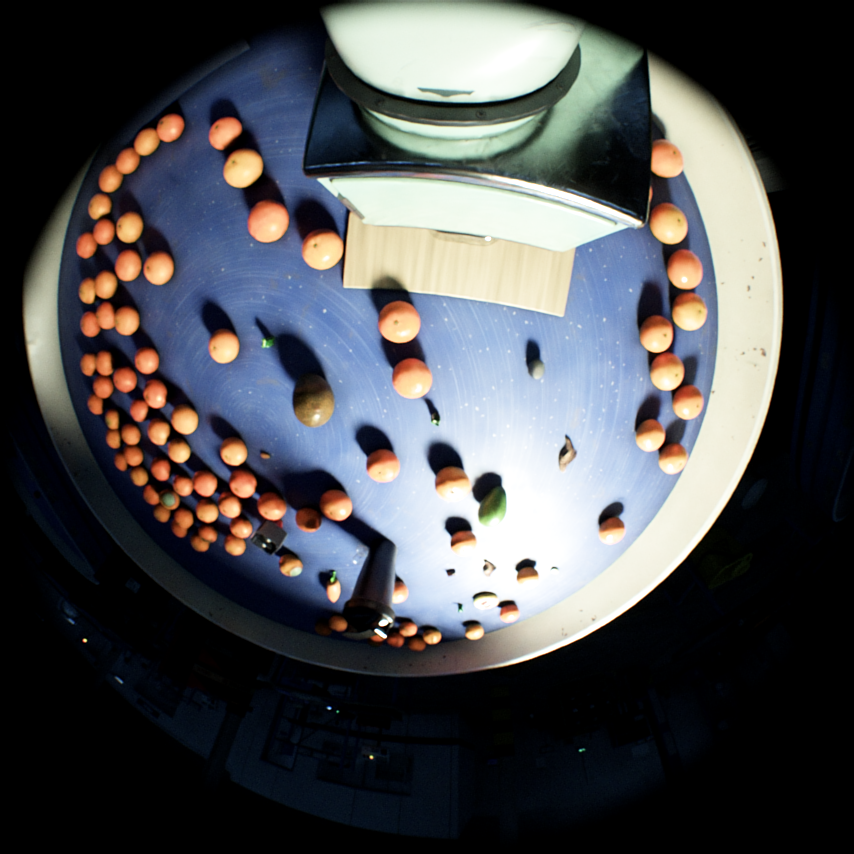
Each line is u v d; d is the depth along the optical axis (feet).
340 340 1.403
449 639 2.841
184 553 2.529
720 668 13.022
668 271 1.053
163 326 1.350
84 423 1.777
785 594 3.569
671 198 0.907
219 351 1.273
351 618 1.450
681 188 0.861
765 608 3.684
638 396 1.447
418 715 14.113
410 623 2.549
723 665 12.791
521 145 0.393
